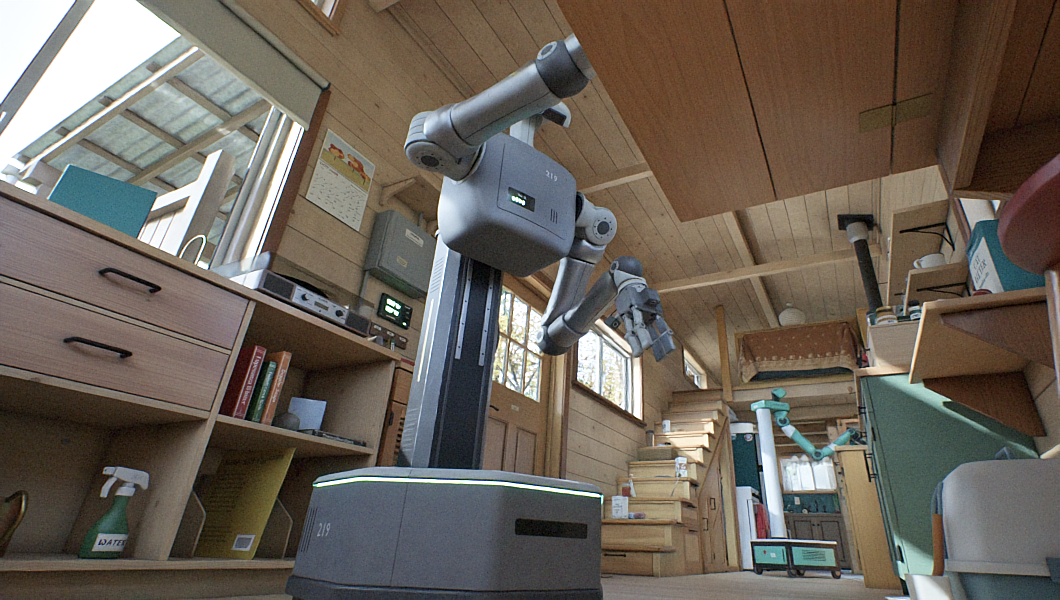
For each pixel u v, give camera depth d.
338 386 1.932
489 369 1.189
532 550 0.763
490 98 0.970
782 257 5.613
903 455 1.932
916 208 2.295
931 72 0.634
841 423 6.653
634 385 5.486
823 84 0.657
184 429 1.320
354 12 2.640
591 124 3.853
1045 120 0.692
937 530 1.218
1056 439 1.594
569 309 1.370
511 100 0.951
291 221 2.108
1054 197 0.396
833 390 5.703
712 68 0.641
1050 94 0.657
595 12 0.580
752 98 0.681
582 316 1.267
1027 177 0.673
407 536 0.738
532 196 1.168
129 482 1.207
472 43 3.165
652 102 0.693
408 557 0.726
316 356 1.869
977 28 0.515
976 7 0.507
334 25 2.471
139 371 1.182
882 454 1.964
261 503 1.456
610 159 4.181
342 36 2.537
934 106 0.681
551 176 1.235
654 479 4.368
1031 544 1.099
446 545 0.730
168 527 1.186
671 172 0.819
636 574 3.408
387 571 0.720
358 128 2.525
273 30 2.190
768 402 4.974
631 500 4.124
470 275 1.232
